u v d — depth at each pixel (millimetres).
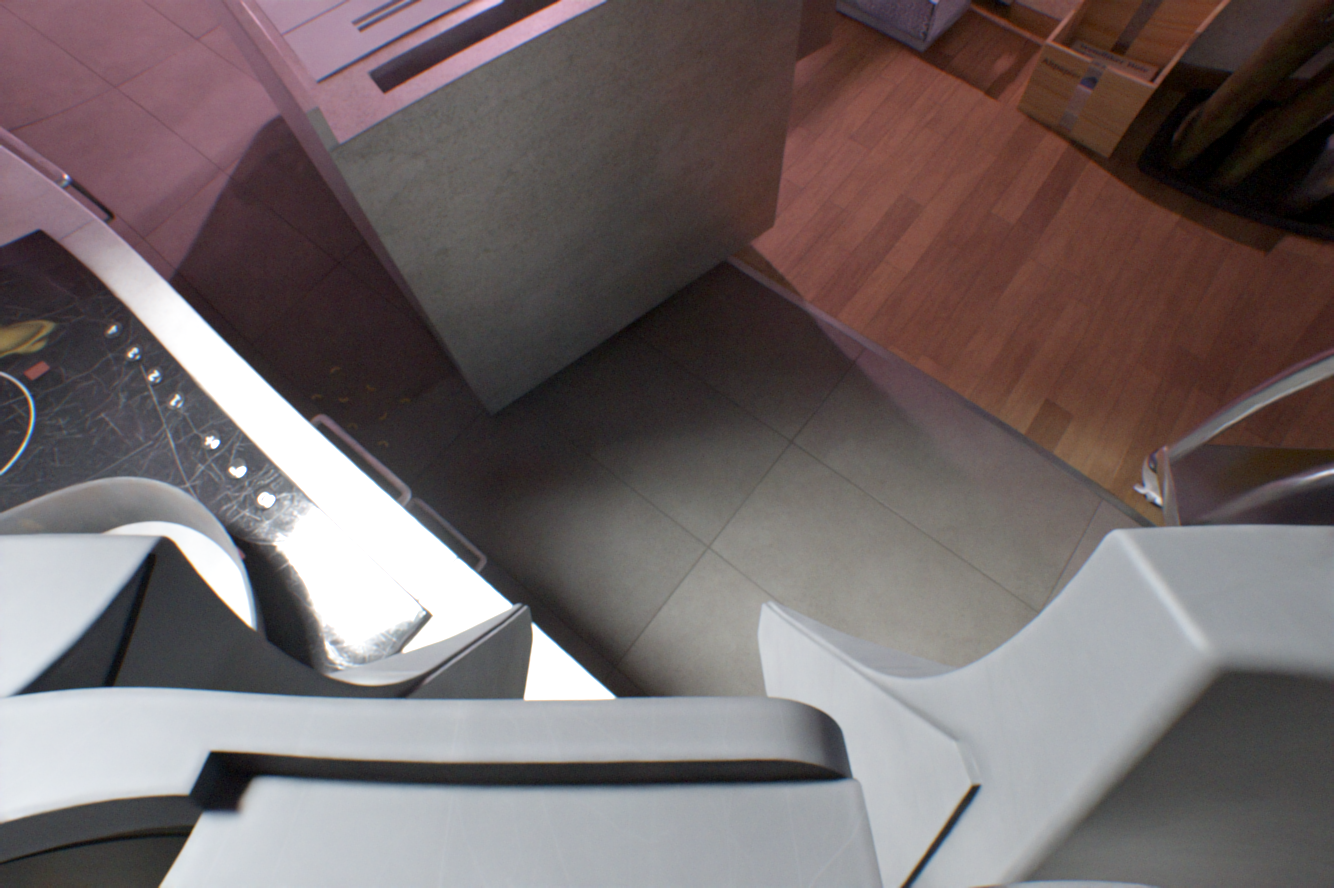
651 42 1005
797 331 1613
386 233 969
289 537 514
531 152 1024
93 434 559
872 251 1690
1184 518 1232
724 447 1508
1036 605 1340
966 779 60
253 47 960
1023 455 1464
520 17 951
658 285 1514
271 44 822
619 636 1362
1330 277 1595
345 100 854
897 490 1449
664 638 1355
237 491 531
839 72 1942
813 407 1534
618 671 1336
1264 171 1724
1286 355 1522
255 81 2089
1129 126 1825
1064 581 1354
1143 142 1799
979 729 60
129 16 2233
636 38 982
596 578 1409
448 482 1510
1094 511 1407
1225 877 51
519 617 137
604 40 951
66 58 2151
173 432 555
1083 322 1583
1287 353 1524
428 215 992
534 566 1426
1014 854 53
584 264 1299
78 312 612
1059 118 1792
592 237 1255
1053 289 1622
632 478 1491
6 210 672
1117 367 1533
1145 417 1481
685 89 1123
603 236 1273
